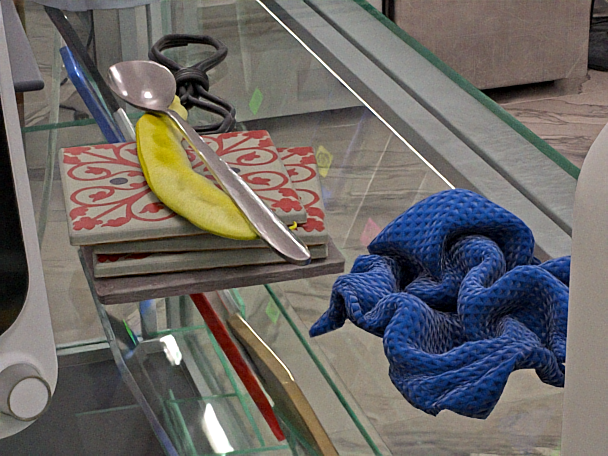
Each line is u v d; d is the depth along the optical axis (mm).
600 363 414
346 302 559
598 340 412
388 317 549
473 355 531
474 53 3503
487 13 3473
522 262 581
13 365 512
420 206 588
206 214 590
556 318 544
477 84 3535
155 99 699
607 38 3846
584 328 417
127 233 600
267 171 643
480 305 547
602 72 3752
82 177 644
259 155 659
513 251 586
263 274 616
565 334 541
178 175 618
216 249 614
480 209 584
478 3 3458
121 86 701
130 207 615
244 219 588
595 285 408
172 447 1351
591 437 425
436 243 578
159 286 607
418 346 540
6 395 504
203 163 653
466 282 557
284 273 617
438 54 3480
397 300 545
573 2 3520
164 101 694
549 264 568
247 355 826
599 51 3793
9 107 498
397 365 538
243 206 591
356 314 553
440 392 526
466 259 577
